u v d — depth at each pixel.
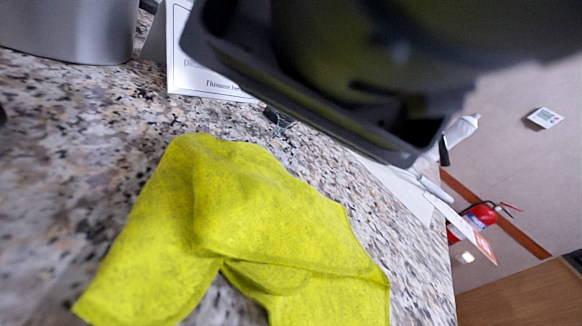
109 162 0.100
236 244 0.093
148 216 0.080
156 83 0.175
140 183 0.100
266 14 0.068
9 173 0.076
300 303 0.097
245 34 0.068
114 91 0.139
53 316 0.057
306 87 0.060
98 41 0.138
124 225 0.083
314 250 0.115
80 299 0.056
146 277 0.069
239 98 0.240
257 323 0.083
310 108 0.071
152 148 0.121
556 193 1.235
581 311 0.946
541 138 1.249
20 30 0.113
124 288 0.063
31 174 0.079
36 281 0.060
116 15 0.138
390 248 0.182
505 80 1.318
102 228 0.079
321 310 0.100
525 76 1.263
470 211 1.411
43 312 0.057
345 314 0.106
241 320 0.081
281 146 0.216
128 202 0.091
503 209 1.315
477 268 1.512
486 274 1.483
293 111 0.074
